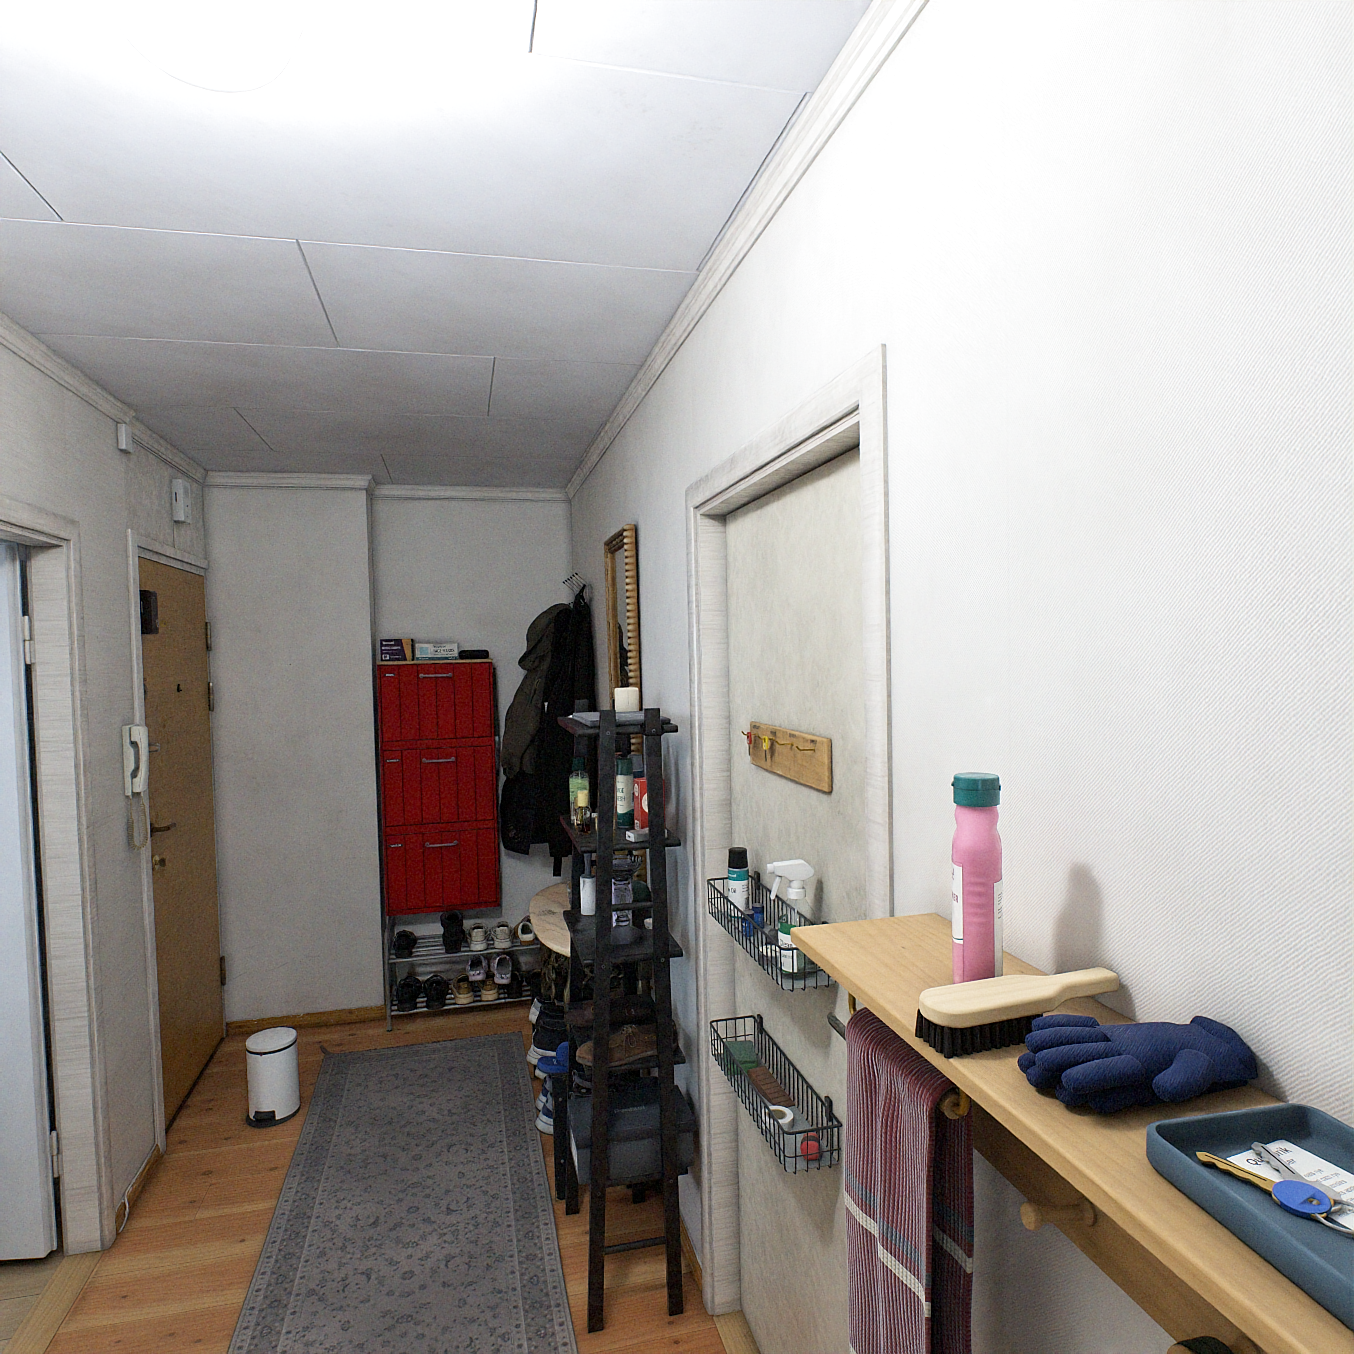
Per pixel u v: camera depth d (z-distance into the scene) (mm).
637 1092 2242
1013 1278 904
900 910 1122
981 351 912
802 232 1363
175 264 1715
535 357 2316
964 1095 760
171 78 1163
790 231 1411
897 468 1094
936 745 1024
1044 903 840
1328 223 545
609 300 1951
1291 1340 390
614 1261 2276
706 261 1764
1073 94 764
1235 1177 502
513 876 4201
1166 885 691
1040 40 804
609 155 1377
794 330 1408
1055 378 801
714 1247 2061
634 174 1434
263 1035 3067
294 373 2396
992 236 887
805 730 1579
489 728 3977
